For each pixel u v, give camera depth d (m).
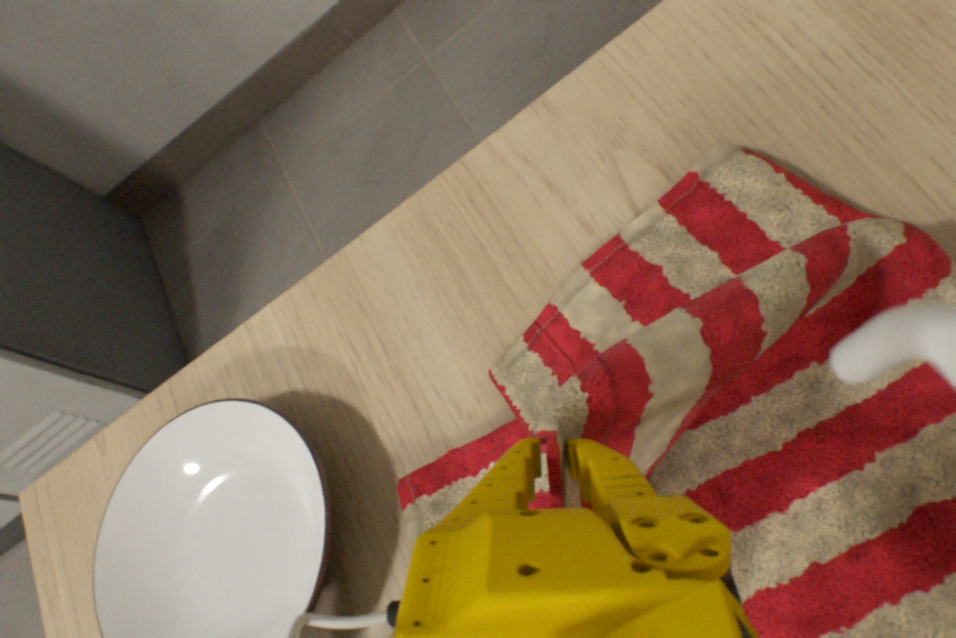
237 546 0.425
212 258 1.589
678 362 0.263
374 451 0.418
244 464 0.437
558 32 1.409
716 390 0.277
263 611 0.406
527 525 0.175
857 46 0.377
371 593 0.394
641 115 0.414
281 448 0.420
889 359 0.083
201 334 1.539
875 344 0.083
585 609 0.154
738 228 0.365
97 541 0.432
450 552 0.181
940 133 0.350
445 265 0.435
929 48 0.363
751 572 0.311
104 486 0.487
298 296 0.471
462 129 1.432
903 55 0.367
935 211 0.341
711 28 0.412
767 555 0.311
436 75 1.497
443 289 0.431
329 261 0.470
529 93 1.395
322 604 0.403
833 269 0.288
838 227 0.295
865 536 0.296
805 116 0.377
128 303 1.480
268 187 1.586
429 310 0.431
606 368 0.259
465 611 0.158
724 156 0.375
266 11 1.491
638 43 0.428
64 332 1.286
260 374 0.465
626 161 0.409
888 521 0.292
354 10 1.554
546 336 0.388
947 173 0.344
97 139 1.543
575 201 0.414
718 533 0.167
